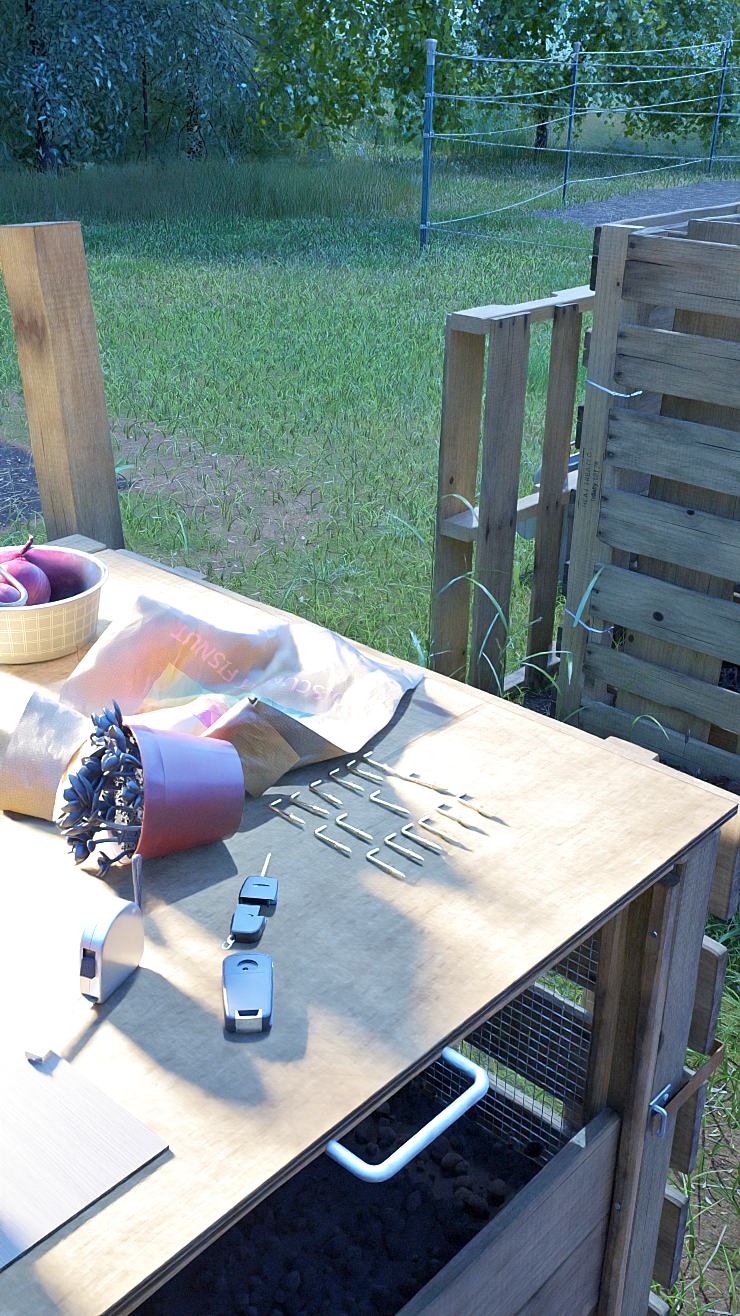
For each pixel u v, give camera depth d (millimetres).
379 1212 1394
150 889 1087
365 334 7432
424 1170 1438
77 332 1946
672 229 2759
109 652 1368
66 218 11965
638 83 18355
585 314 8045
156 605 1399
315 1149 847
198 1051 916
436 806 1209
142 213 12114
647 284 2627
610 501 2842
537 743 1330
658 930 1228
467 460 3116
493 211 12126
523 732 1351
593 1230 1392
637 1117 1327
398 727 1354
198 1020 944
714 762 2868
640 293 2643
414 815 1200
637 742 2994
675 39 17632
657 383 2678
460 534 3082
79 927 1039
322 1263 1323
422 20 15220
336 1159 850
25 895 1075
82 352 1959
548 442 3165
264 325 7635
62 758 1180
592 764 1294
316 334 7450
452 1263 1182
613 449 2797
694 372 2616
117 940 957
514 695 3436
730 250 2489
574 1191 1317
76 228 1911
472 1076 921
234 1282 1290
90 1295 740
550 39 17879
